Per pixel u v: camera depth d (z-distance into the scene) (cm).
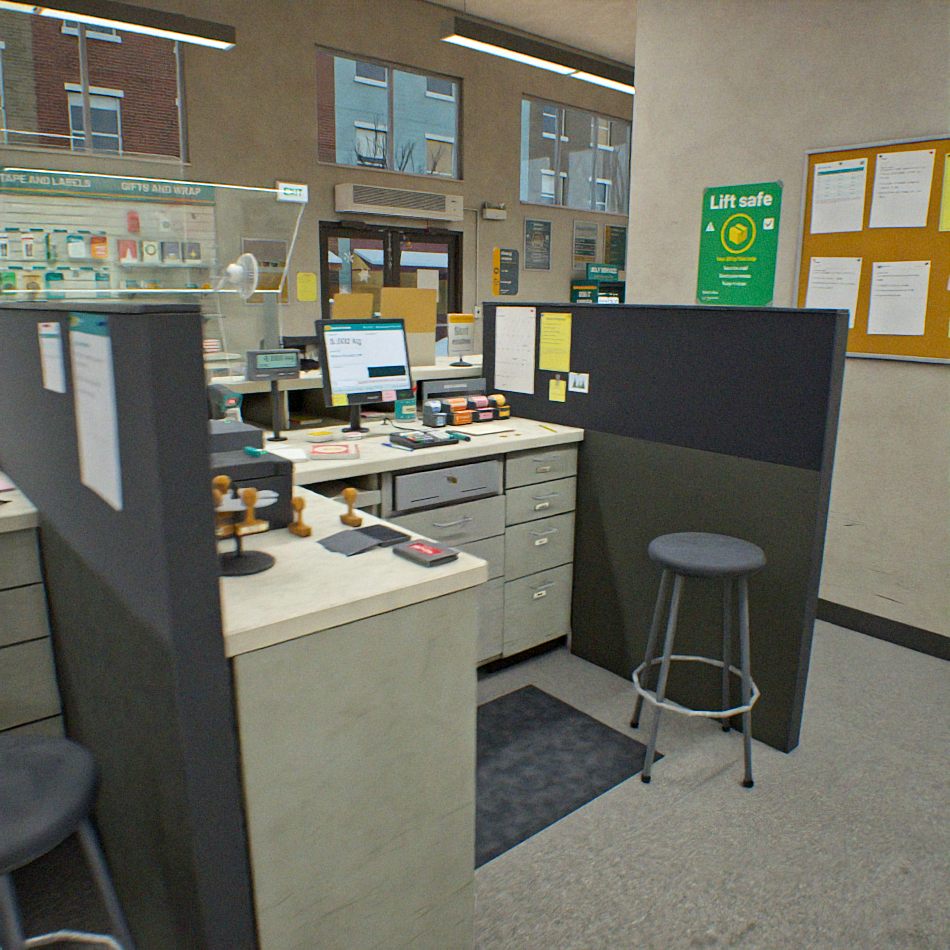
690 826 201.0
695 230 356.2
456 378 338.3
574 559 298.0
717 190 344.3
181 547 98.0
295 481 208.2
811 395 212.7
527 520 273.2
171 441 94.7
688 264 361.8
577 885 180.1
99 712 145.7
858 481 314.0
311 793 121.8
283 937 123.3
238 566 130.6
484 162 892.8
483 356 317.7
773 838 195.9
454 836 145.7
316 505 174.2
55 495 148.3
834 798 211.9
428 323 320.4
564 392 285.3
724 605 232.9
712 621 248.8
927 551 296.2
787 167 317.6
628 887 179.3
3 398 184.4
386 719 129.3
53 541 157.0
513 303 299.2
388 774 131.8
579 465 284.8
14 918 97.8
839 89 296.1
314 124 749.2
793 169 315.8
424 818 139.5
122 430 104.3
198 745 104.4
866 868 184.2
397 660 128.5
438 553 137.7
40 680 175.8
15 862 94.8
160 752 113.8
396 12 783.1
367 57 778.9
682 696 262.5
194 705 103.0
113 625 125.1
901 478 300.3
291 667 115.3
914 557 300.4
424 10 803.8
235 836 110.7
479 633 266.4
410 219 841.8
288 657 114.6
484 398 297.2
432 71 828.1
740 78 327.3
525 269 963.0
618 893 177.4
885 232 290.5
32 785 106.5
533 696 267.3
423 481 238.1
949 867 183.5
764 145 323.9
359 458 226.0
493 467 256.2
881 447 304.8
